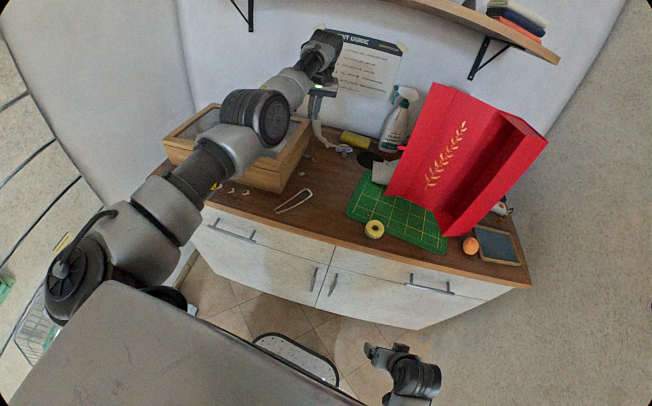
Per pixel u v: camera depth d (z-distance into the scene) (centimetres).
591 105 39.9
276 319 115.7
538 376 37.9
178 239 21.7
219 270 110.0
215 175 26.5
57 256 12.5
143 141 70.4
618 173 31.2
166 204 20.2
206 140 26.1
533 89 53.1
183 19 61.6
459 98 39.5
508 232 60.1
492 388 51.5
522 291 58.3
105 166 56.1
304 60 40.3
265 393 8.4
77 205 46.7
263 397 8.3
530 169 68.5
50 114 32.2
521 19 30.1
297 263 74.0
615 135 32.1
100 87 44.8
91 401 5.5
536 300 50.9
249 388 8.5
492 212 67.6
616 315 24.2
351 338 113.9
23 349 23.4
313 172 67.3
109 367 7.1
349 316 112.8
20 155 26.0
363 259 61.1
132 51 50.2
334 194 62.4
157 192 20.0
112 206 17.4
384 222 57.6
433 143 49.4
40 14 18.2
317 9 55.3
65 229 43.2
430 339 105.4
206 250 91.4
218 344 9.6
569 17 32.3
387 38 57.9
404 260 52.9
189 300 112.9
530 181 67.6
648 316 16.6
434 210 62.1
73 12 25.8
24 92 22.6
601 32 29.5
